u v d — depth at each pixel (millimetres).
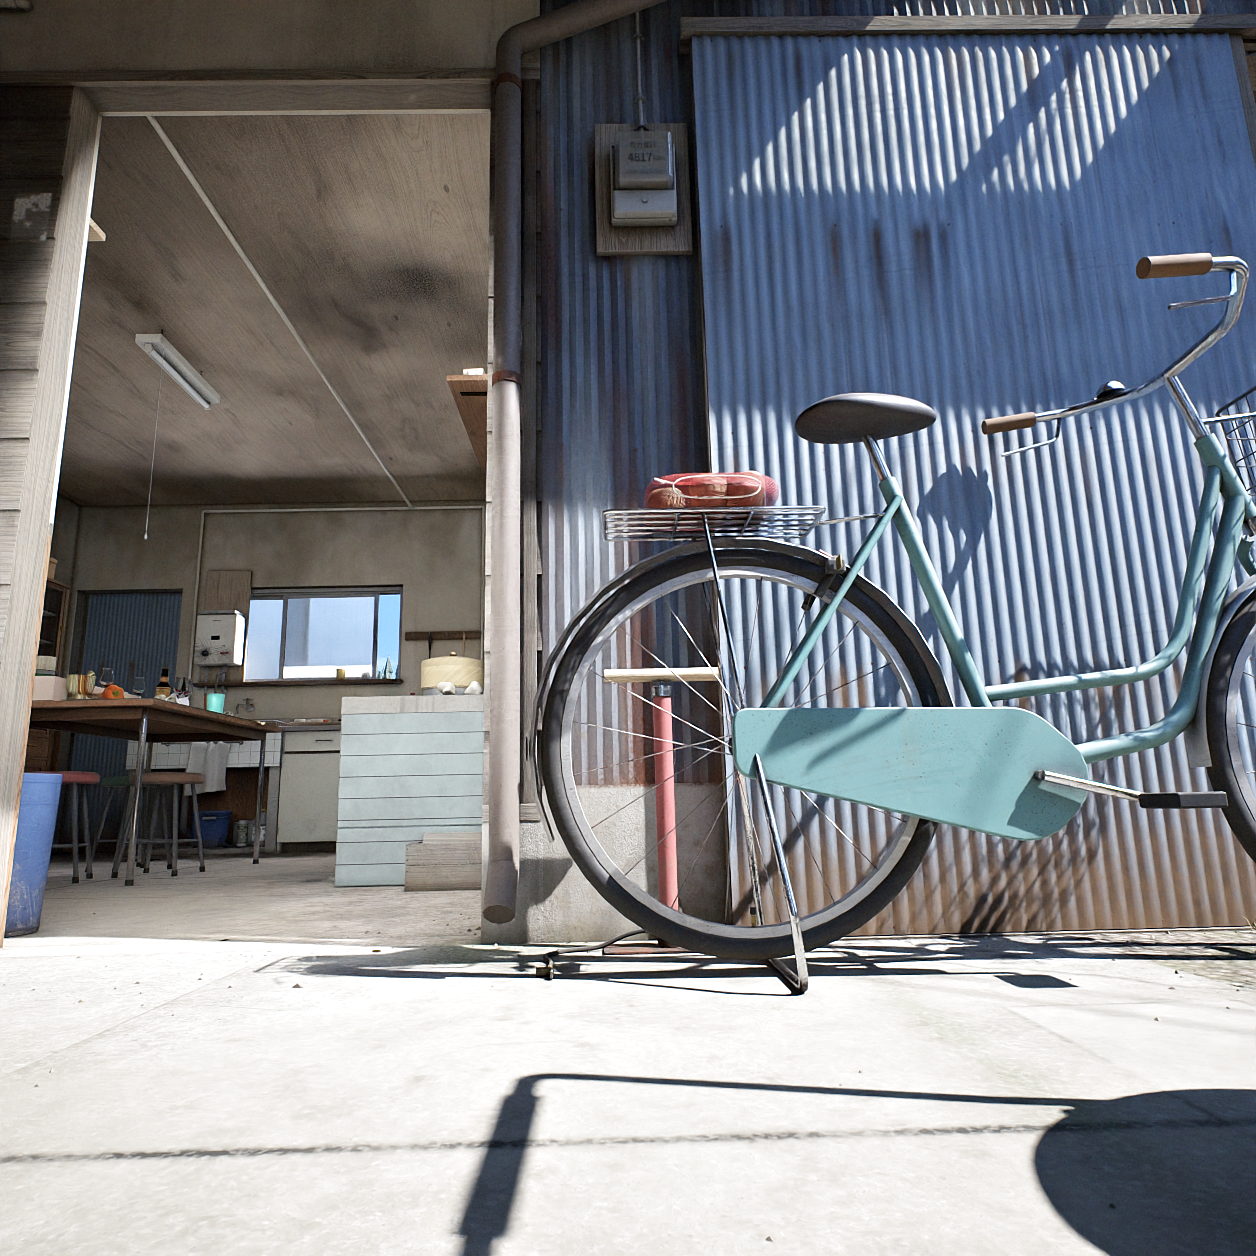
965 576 1751
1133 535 1775
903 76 2004
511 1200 575
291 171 3091
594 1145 665
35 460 1871
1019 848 1645
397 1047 949
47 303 1922
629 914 1299
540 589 1800
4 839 1753
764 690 1700
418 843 2873
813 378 1838
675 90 2053
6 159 1991
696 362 1911
